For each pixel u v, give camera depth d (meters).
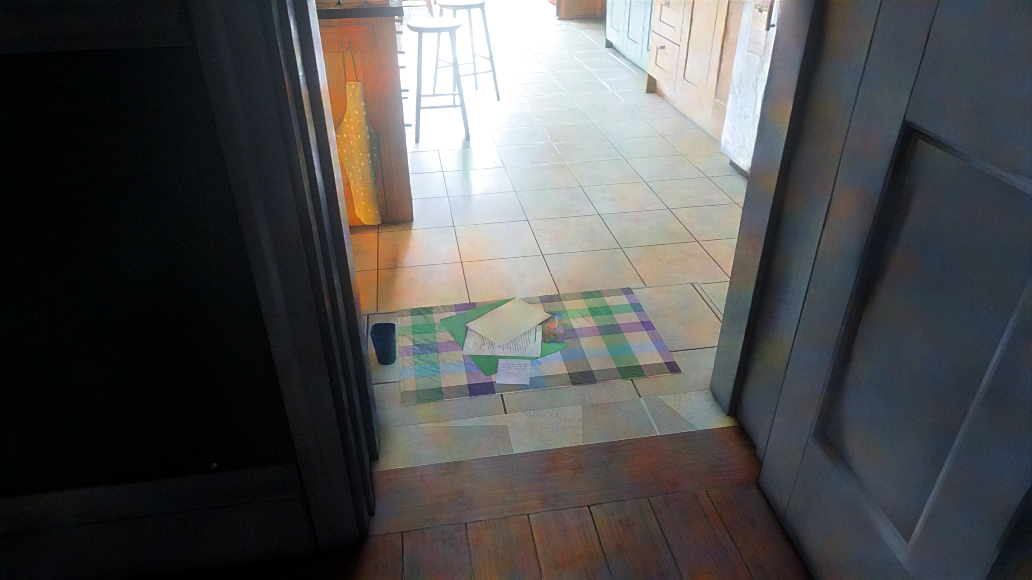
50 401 1.031
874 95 0.939
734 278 1.474
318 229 1.007
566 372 1.723
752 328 1.448
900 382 0.951
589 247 2.790
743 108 3.218
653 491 1.386
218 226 0.930
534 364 1.753
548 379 1.699
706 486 1.395
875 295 0.991
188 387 1.058
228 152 0.861
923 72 0.844
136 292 0.961
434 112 4.452
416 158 3.715
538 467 1.446
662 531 1.302
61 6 0.753
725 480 1.409
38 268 0.920
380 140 2.812
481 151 3.799
